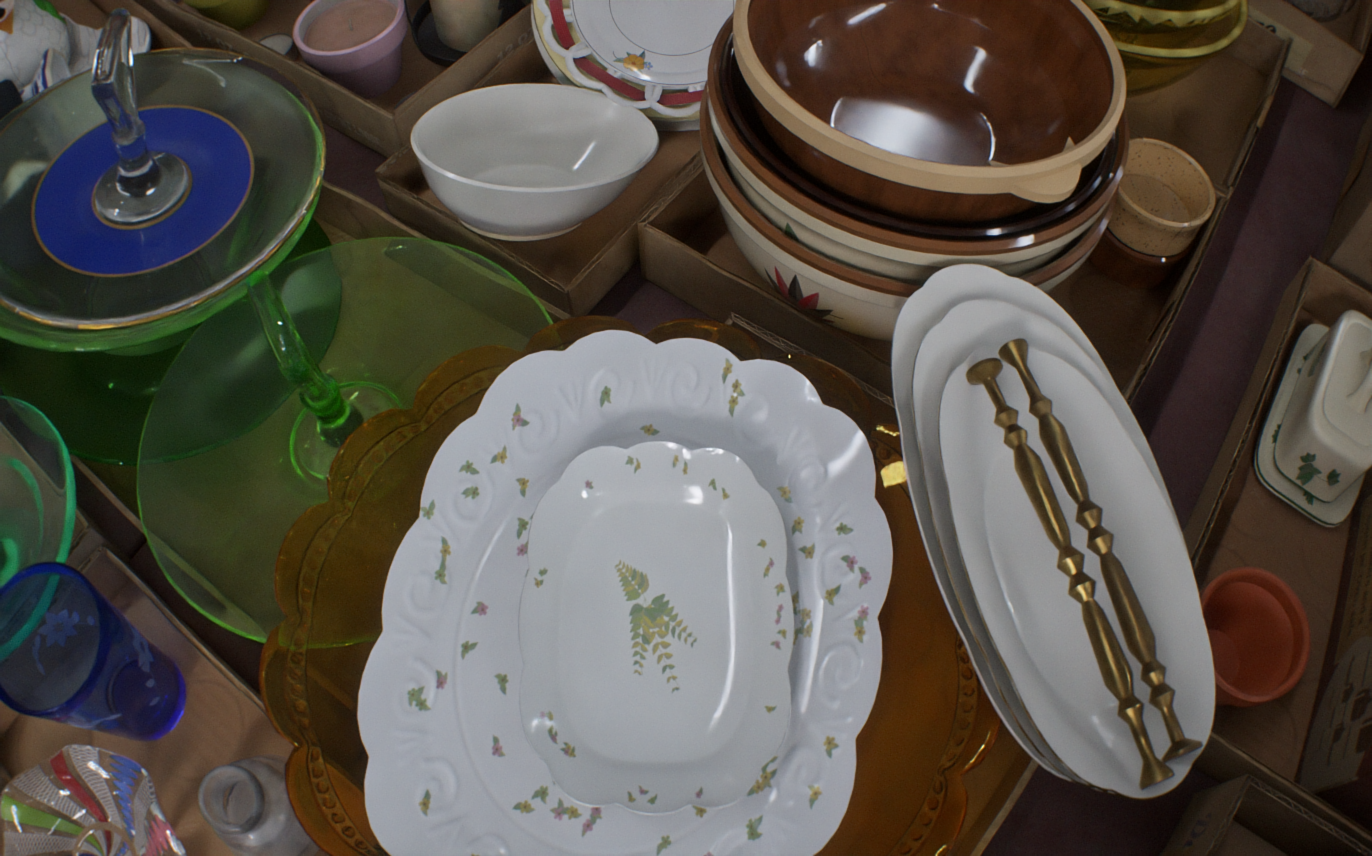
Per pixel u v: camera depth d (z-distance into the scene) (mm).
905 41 578
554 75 693
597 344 485
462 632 434
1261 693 454
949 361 450
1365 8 754
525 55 701
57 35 725
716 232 664
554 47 661
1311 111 738
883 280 497
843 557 449
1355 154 700
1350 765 427
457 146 632
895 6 572
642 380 483
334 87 666
